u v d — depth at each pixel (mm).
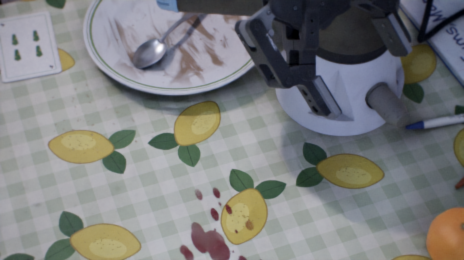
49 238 830
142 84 918
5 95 931
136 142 897
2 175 871
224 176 874
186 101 929
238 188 866
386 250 827
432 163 887
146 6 1000
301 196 861
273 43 681
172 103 927
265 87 942
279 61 685
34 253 820
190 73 939
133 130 906
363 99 876
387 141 902
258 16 682
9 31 983
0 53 964
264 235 835
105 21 976
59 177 870
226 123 913
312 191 865
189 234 834
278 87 699
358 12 799
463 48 969
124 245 826
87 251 822
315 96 709
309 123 902
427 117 921
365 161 887
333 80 866
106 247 825
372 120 896
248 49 695
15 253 820
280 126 911
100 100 928
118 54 949
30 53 964
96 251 822
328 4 701
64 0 1014
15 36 979
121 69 933
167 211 849
